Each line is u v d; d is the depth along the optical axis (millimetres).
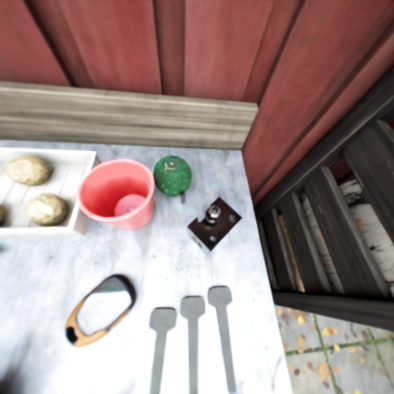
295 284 599
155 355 230
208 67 290
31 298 248
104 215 275
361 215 479
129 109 321
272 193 691
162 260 295
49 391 208
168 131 373
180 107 324
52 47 260
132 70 286
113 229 309
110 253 290
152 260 293
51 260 274
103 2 216
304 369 904
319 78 317
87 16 227
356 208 491
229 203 365
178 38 267
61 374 216
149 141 396
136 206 326
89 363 224
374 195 340
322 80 321
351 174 649
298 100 355
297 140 481
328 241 447
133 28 240
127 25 237
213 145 420
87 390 213
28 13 222
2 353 219
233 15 235
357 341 997
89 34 243
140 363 230
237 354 248
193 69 291
